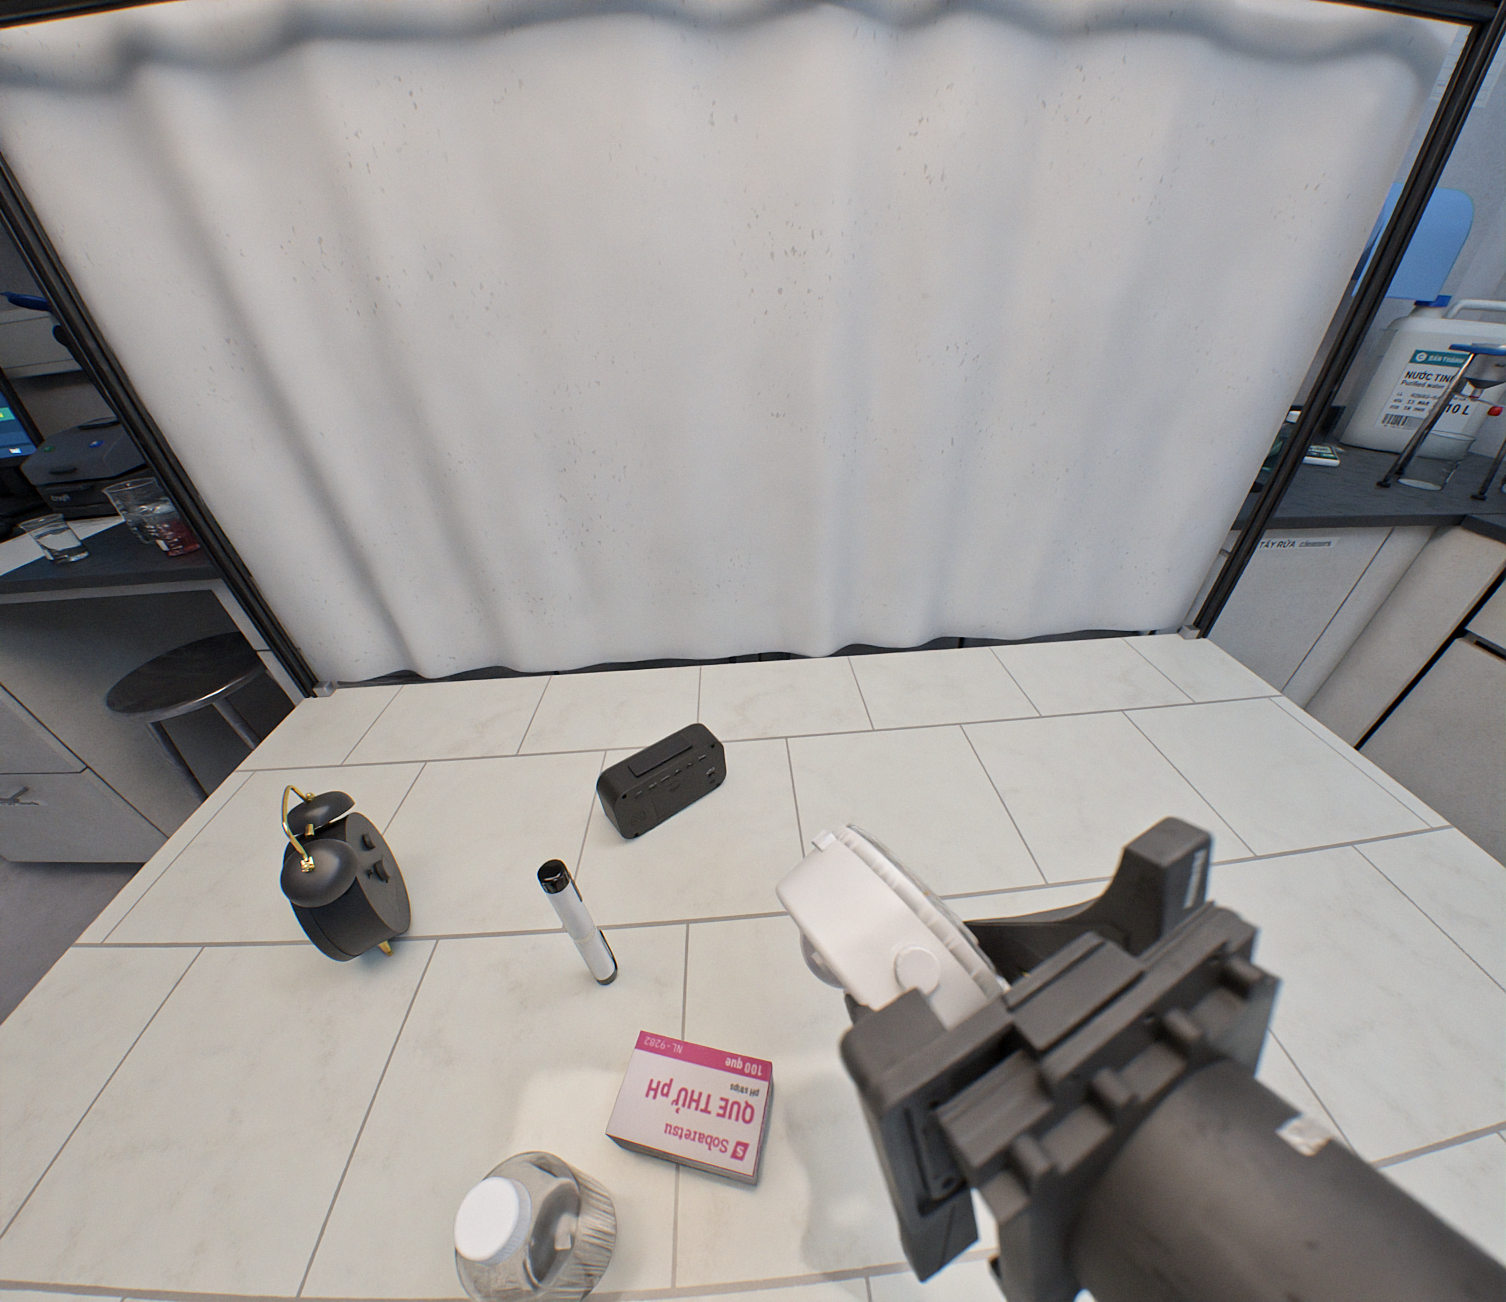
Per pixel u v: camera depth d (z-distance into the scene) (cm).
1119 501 68.8
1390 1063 33.0
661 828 53.0
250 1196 29.1
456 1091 34.4
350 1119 32.8
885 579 72.6
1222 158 47.3
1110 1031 8.5
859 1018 16.1
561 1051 36.6
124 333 47.4
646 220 46.9
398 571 66.0
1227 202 49.5
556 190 45.3
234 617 79.1
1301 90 44.1
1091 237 50.2
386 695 72.4
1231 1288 6.8
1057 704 67.2
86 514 93.1
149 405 51.7
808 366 55.1
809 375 55.6
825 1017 38.3
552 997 39.7
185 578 71.5
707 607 72.6
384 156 42.5
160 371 49.8
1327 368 56.7
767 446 61.0
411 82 40.0
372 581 66.4
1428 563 82.9
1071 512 68.4
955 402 58.9
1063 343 56.1
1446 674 82.5
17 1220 26.7
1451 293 111.4
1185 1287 7.1
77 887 121.9
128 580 71.0
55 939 110.2
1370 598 89.7
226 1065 35.1
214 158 41.1
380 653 75.0
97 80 37.5
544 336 52.6
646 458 60.3
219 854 50.4
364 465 58.5
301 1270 26.5
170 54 36.8
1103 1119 8.4
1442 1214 26.2
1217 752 59.1
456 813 54.9
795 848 50.7
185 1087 33.7
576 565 68.2
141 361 49.0
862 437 61.5
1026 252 51.6
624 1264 27.4
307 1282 26.1
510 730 65.8
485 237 47.2
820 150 44.5
